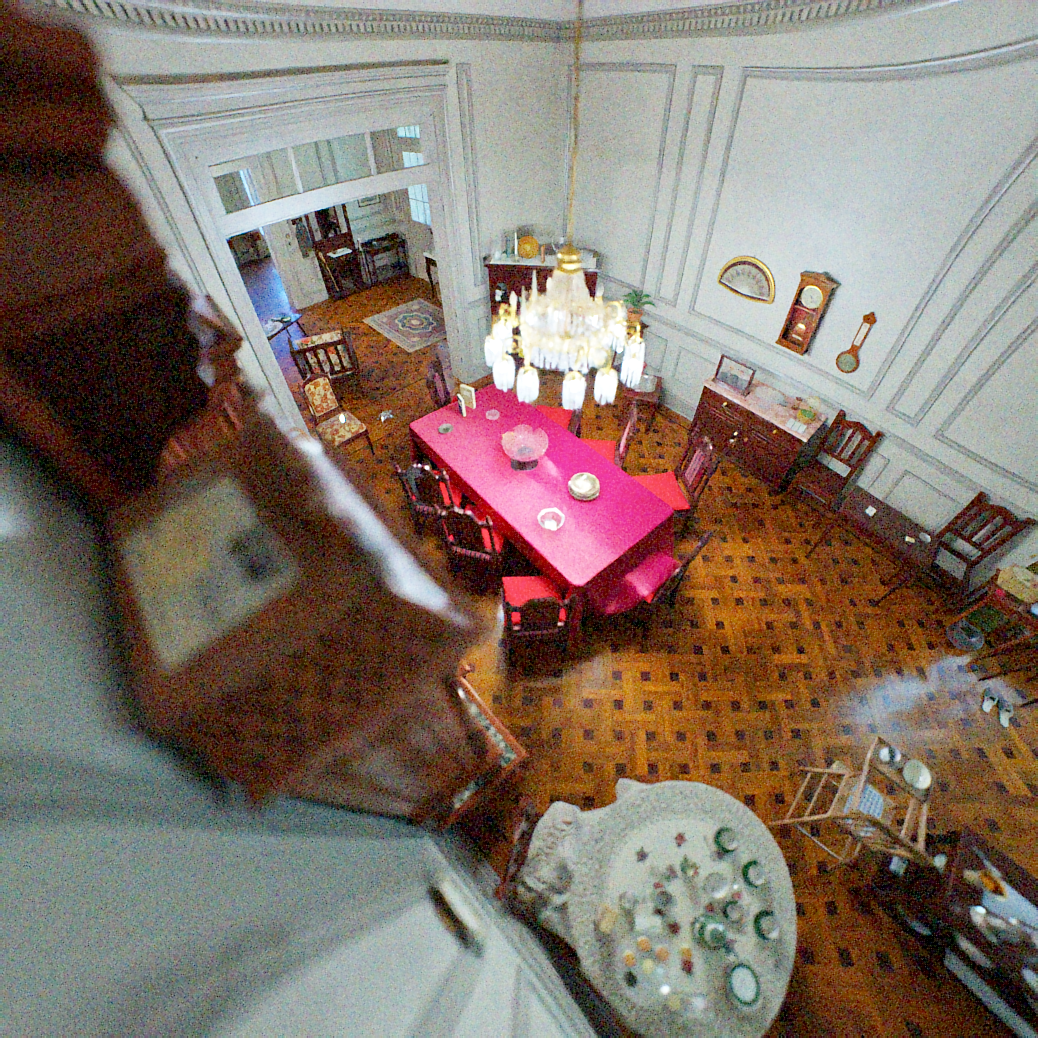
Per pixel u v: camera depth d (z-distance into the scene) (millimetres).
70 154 416
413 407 5482
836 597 3602
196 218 2779
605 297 5213
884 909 2020
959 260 2463
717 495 4423
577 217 4842
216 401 1541
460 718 1163
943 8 2072
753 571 3818
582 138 4159
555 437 3867
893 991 1944
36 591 453
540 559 3137
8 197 411
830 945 2058
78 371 539
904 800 2507
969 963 1751
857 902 2173
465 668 2282
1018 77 2015
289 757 580
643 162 3848
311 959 465
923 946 1926
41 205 427
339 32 2630
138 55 2159
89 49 366
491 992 920
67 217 445
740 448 4364
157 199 2565
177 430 696
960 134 2196
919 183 2417
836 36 2350
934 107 2215
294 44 2531
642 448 4901
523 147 4184
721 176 3387
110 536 635
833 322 3377
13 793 283
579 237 4995
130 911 318
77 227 455
